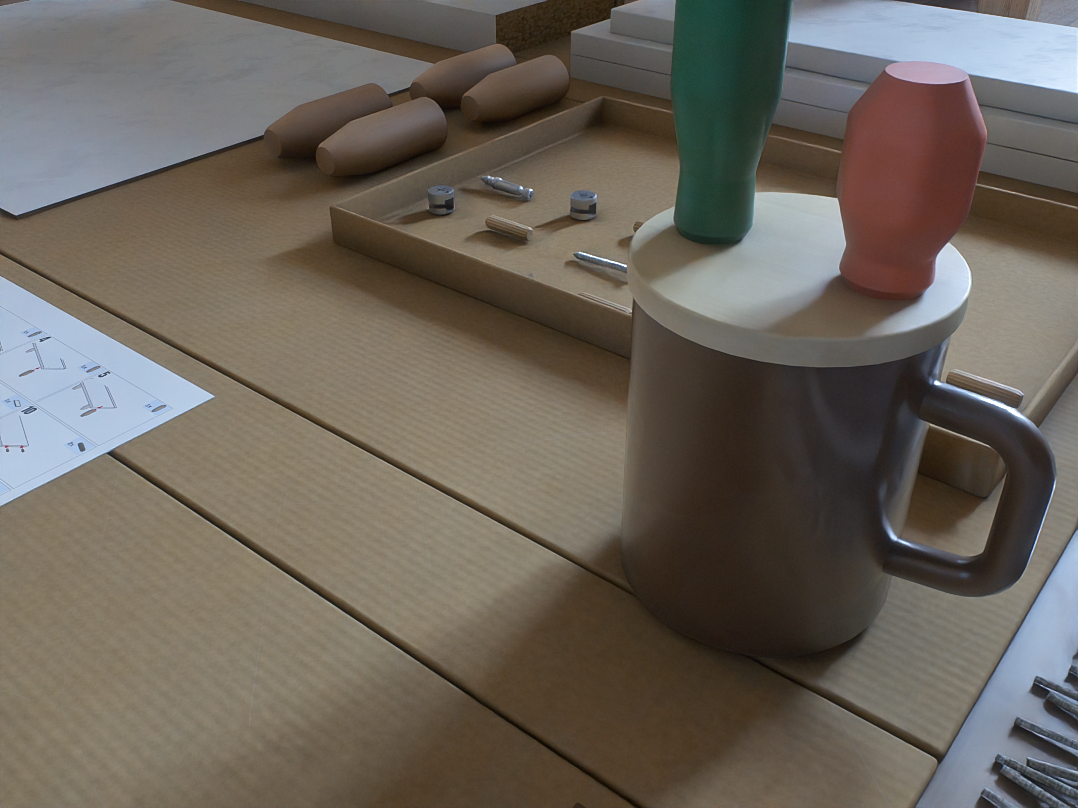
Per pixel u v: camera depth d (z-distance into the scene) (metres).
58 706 0.303
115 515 0.375
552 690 0.307
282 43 0.907
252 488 0.388
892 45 0.705
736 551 0.293
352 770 0.284
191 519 0.373
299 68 0.842
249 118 0.738
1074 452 0.406
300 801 0.276
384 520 0.372
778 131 0.721
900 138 0.239
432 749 0.290
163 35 0.931
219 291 0.521
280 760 0.287
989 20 0.763
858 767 0.285
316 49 0.891
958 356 0.462
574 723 0.297
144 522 0.372
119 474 0.395
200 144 0.693
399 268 0.542
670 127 0.692
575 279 0.526
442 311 0.503
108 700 0.304
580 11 0.940
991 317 0.491
